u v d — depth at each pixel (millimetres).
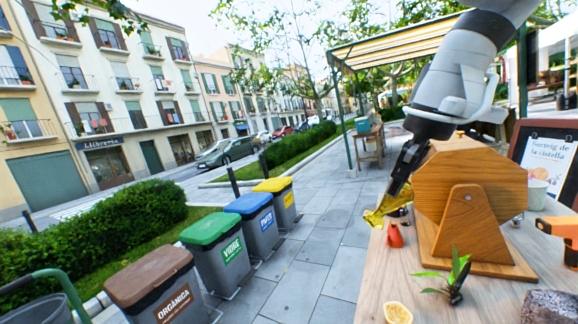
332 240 2056
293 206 2533
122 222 2579
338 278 1554
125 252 2593
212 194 5152
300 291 1519
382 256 698
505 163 494
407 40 3396
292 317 1323
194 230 1605
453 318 451
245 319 1390
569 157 1183
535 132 1388
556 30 4810
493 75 243
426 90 284
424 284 553
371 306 530
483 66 245
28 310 907
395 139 6452
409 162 300
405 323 460
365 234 2017
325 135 10218
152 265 1221
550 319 328
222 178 6394
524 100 2413
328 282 1539
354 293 1388
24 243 1984
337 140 9155
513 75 7120
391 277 603
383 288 574
